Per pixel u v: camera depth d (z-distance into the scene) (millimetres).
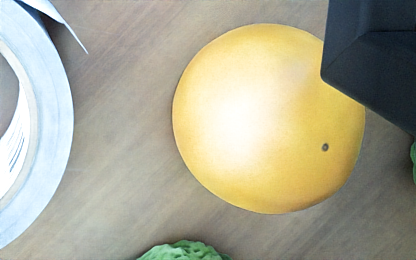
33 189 231
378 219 316
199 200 296
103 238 293
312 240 313
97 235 292
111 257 296
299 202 232
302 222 309
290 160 222
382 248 321
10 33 215
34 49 218
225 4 273
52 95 223
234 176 229
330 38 142
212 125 228
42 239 288
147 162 287
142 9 268
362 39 130
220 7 273
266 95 221
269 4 277
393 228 319
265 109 221
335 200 309
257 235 307
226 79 229
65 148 229
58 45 266
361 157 305
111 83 274
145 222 295
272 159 222
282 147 221
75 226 289
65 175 282
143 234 296
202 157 234
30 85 220
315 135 222
